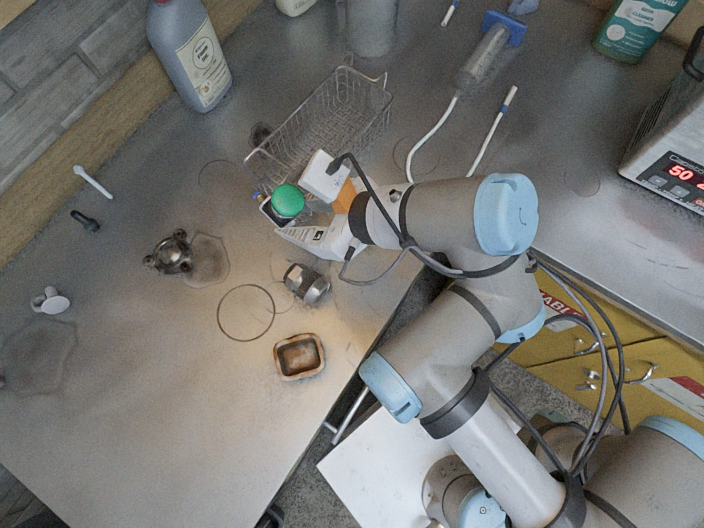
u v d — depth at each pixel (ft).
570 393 4.483
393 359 1.120
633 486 1.094
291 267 2.188
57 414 2.097
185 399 2.116
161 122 2.656
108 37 2.267
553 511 1.061
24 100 2.073
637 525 1.041
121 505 1.964
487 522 1.692
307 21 2.916
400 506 2.309
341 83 2.739
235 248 2.376
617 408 4.024
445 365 1.113
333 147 2.583
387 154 2.563
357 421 4.156
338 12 2.940
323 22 2.911
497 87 2.719
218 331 2.226
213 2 2.612
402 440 2.418
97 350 2.199
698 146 2.030
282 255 2.360
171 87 2.696
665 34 2.817
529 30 2.873
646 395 3.381
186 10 2.123
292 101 2.697
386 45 2.839
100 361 2.180
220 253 2.367
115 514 1.951
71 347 2.205
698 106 1.871
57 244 2.395
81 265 2.352
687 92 2.010
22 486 3.828
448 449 2.400
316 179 1.250
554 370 4.119
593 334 1.449
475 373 1.186
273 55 2.821
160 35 2.117
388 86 2.728
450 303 1.175
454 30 2.877
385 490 2.335
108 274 2.334
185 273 2.298
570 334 3.270
